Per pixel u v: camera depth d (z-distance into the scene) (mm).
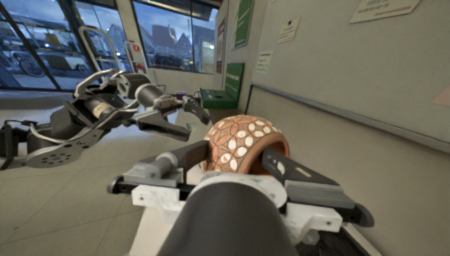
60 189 986
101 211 885
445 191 185
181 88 3941
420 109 195
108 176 1143
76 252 693
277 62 527
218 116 830
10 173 1053
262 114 693
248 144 135
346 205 65
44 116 1947
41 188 975
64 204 896
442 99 177
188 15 4653
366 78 255
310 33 372
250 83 786
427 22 186
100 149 1445
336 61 308
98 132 227
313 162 397
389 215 242
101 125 221
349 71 283
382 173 248
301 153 442
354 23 270
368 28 249
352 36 275
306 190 71
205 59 8988
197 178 359
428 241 201
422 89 193
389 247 244
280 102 540
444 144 175
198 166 402
